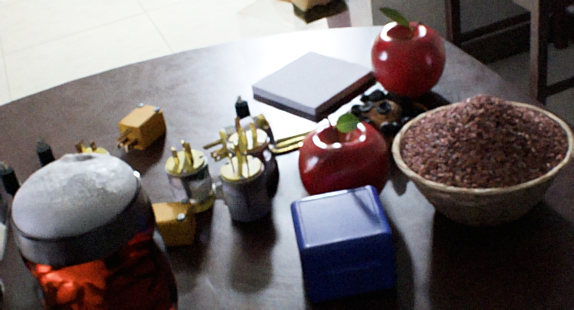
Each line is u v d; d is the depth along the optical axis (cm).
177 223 65.9
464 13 231.8
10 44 314.7
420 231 64.6
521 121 61.3
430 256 61.9
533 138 60.3
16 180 75.0
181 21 307.0
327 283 57.8
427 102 81.5
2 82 284.7
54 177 49.3
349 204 59.9
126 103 91.0
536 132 61.2
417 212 66.7
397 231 65.0
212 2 318.9
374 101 76.3
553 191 66.4
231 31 291.7
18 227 48.3
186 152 68.8
